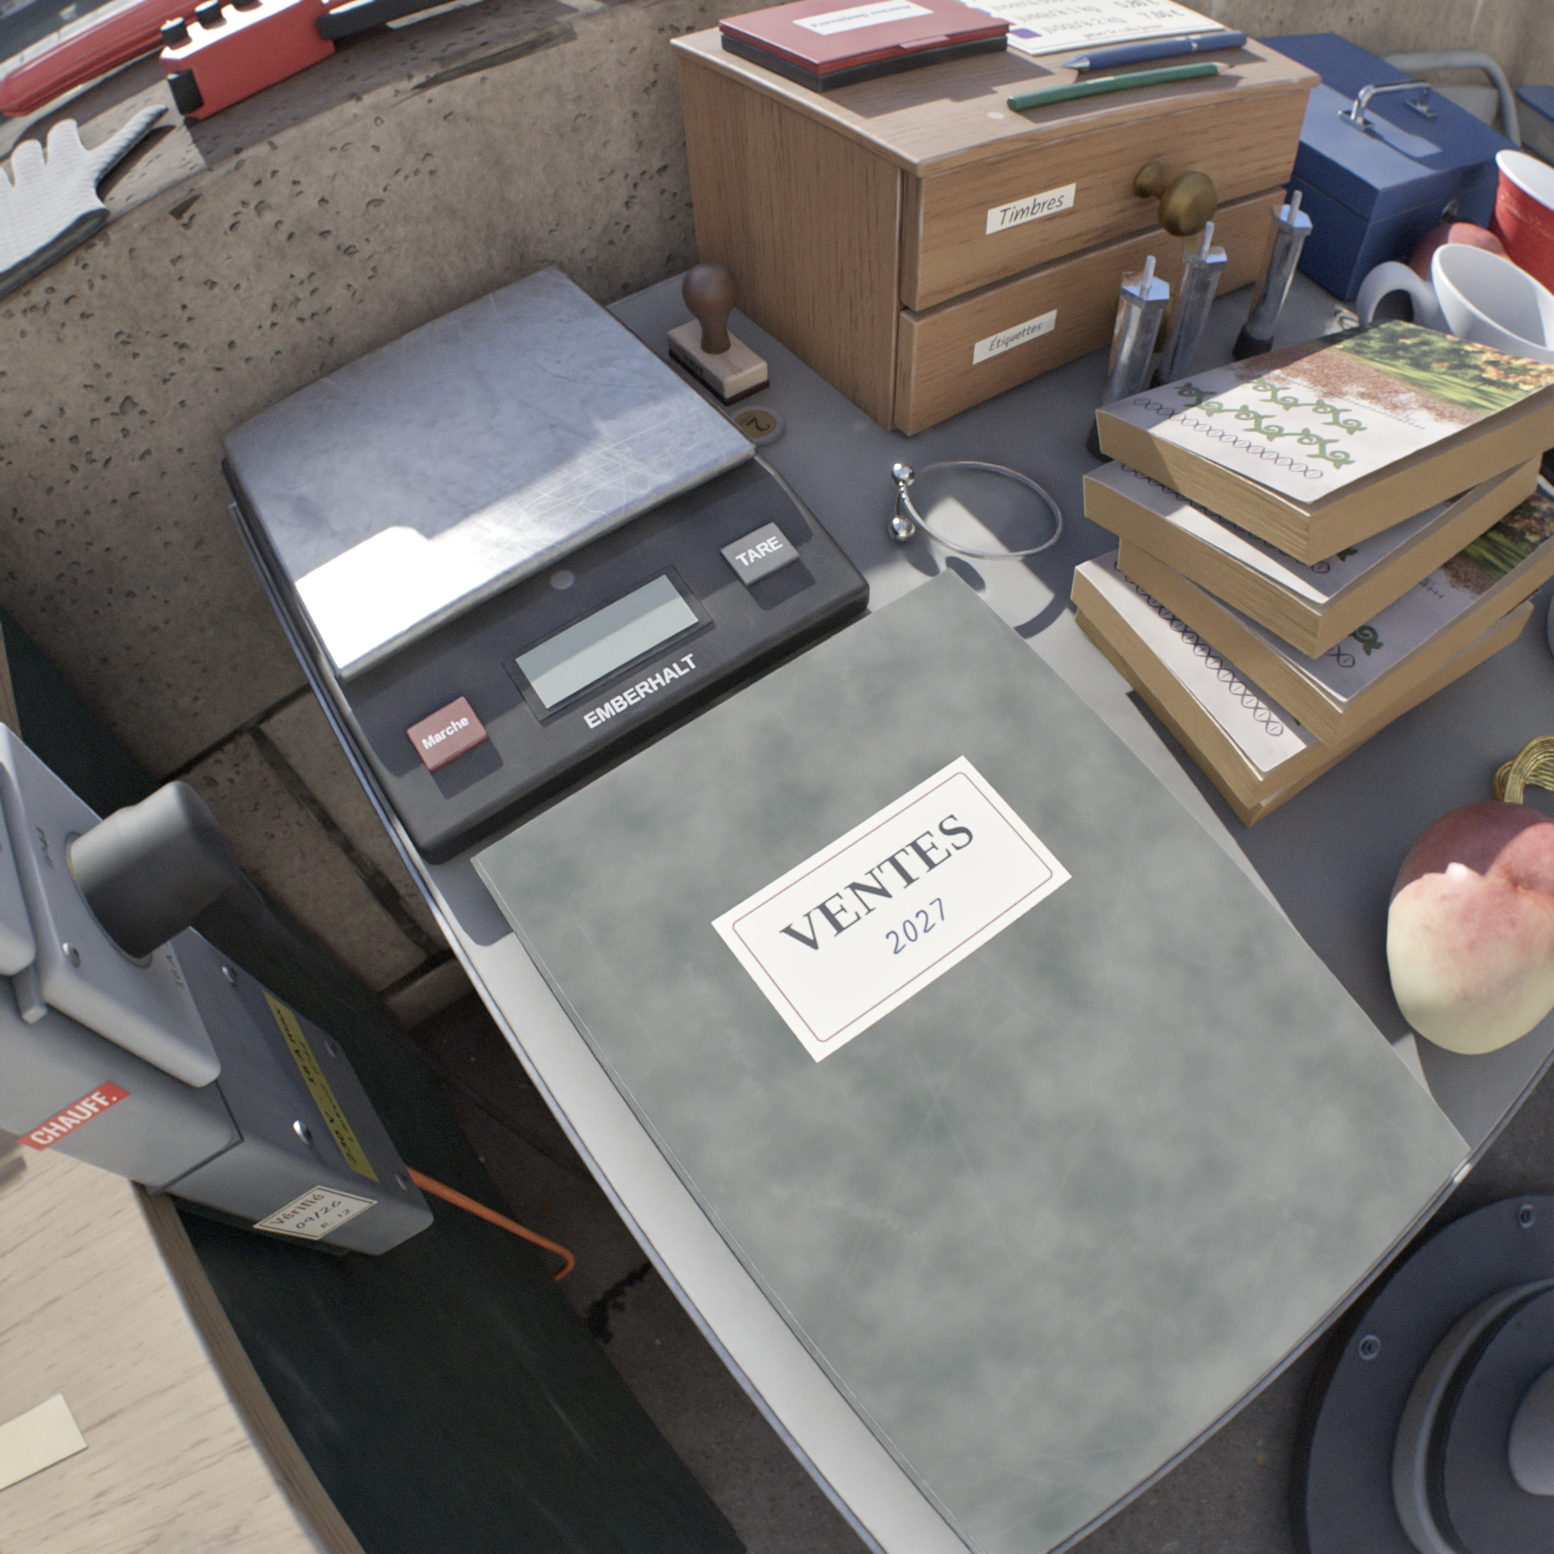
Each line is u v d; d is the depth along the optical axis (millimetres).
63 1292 252
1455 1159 286
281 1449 243
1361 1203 285
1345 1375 834
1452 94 738
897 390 442
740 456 407
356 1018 819
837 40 358
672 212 571
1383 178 448
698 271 440
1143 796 356
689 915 346
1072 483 450
